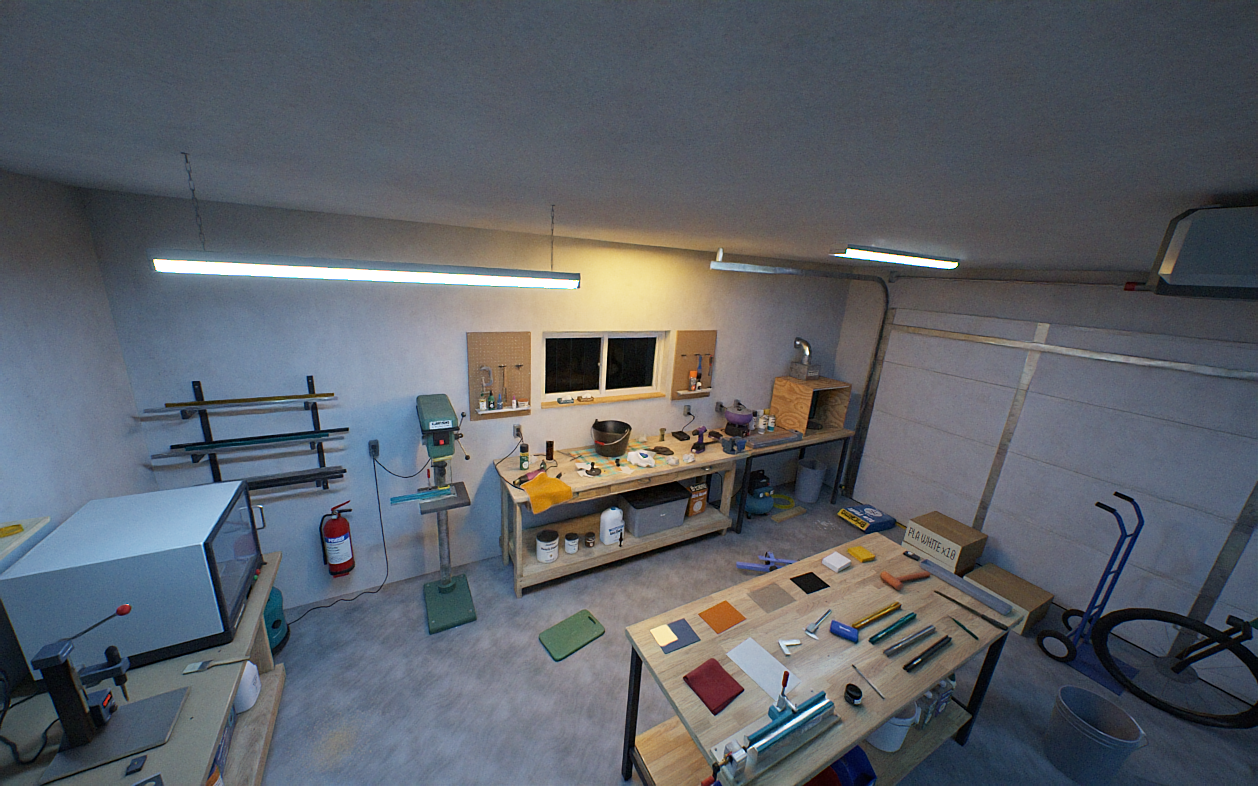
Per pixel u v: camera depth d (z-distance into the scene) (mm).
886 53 424
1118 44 385
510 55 477
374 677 2503
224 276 2336
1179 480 2853
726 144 743
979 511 3859
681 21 392
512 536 3525
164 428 2388
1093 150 657
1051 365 3363
